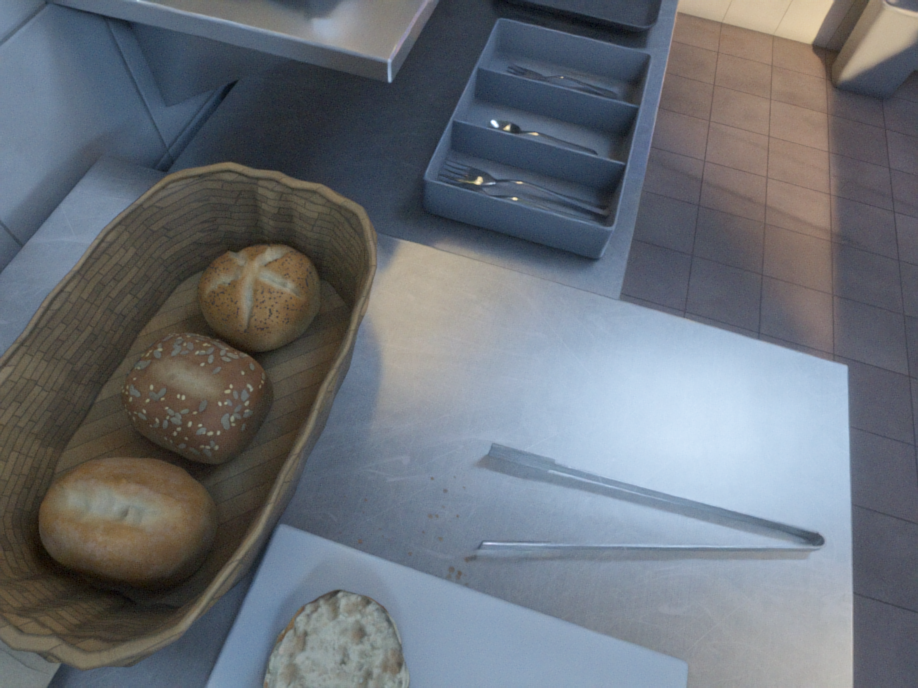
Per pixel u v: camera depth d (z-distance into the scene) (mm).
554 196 651
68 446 403
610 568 388
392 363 454
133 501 341
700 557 394
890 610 1211
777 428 443
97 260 399
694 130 1907
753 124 1938
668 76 2038
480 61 692
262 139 676
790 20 2135
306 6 441
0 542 341
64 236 498
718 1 2159
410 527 394
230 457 388
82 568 337
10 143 469
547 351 466
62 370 390
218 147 667
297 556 365
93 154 558
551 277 600
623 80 750
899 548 1276
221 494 393
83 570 340
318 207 433
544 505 406
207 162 654
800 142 1907
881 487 1343
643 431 437
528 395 446
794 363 472
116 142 582
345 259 445
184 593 362
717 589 384
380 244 509
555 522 401
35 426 377
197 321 457
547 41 737
